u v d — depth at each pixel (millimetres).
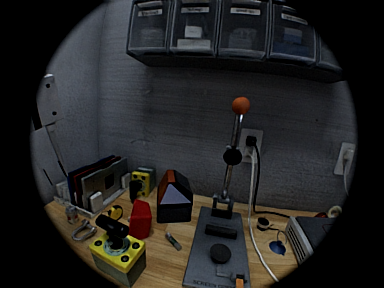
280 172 487
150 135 554
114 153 602
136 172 502
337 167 439
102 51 529
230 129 494
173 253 306
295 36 300
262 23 368
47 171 391
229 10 368
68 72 419
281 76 432
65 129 447
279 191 500
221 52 447
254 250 327
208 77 476
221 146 510
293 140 460
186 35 350
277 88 442
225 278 241
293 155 469
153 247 315
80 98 488
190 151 535
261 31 378
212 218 411
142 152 575
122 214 406
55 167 421
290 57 318
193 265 266
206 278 240
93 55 504
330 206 470
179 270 267
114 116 570
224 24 428
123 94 545
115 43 513
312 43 304
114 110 565
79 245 274
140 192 505
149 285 226
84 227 323
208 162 530
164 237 348
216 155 520
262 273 263
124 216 400
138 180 496
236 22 420
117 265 200
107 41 518
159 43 413
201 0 307
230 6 350
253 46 425
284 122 456
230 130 494
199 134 517
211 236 345
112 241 221
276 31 403
